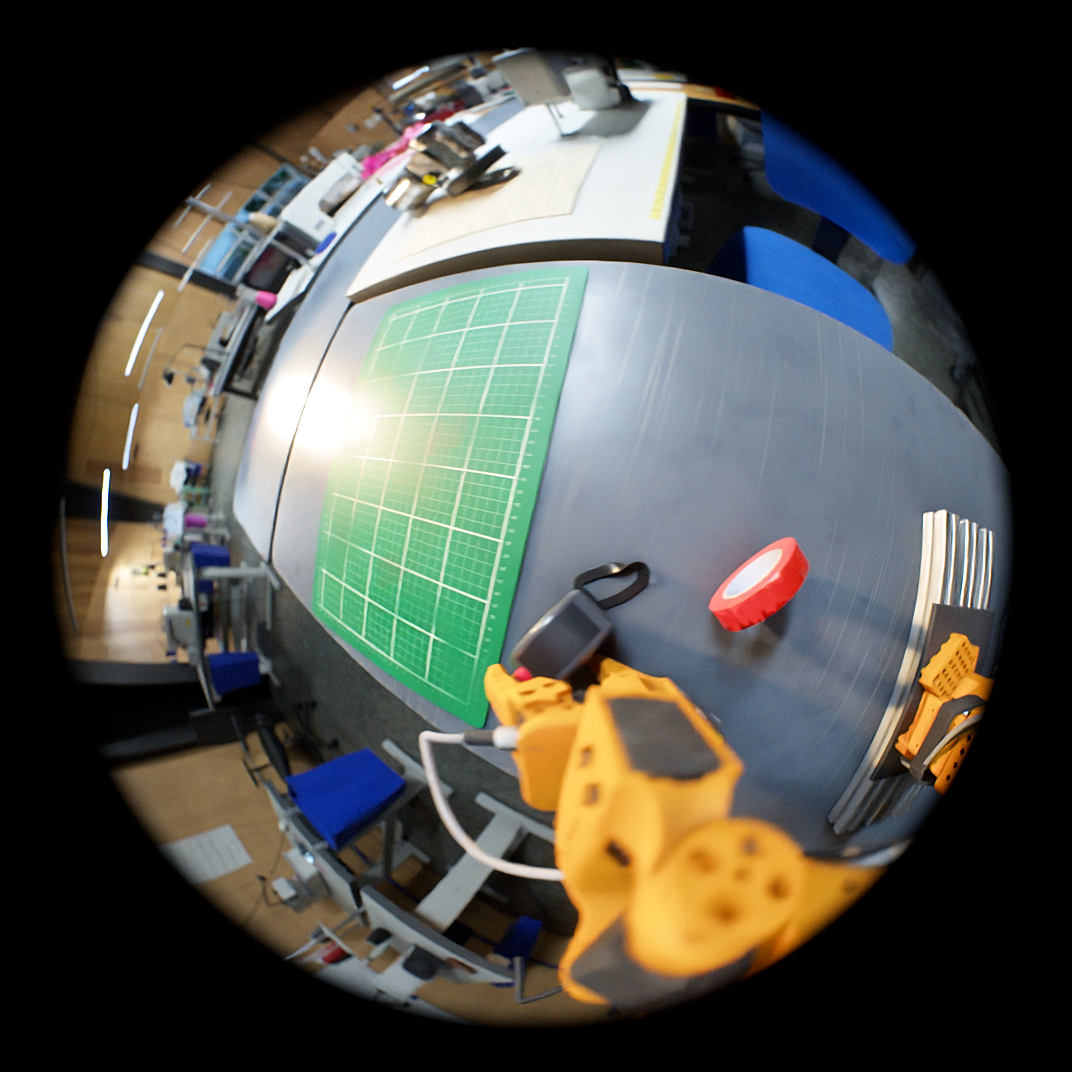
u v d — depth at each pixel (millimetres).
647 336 195
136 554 1992
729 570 172
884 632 112
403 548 273
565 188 204
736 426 171
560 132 204
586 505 211
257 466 489
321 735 1614
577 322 218
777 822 125
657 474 193
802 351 144
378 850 1214
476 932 769
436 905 445
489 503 239
